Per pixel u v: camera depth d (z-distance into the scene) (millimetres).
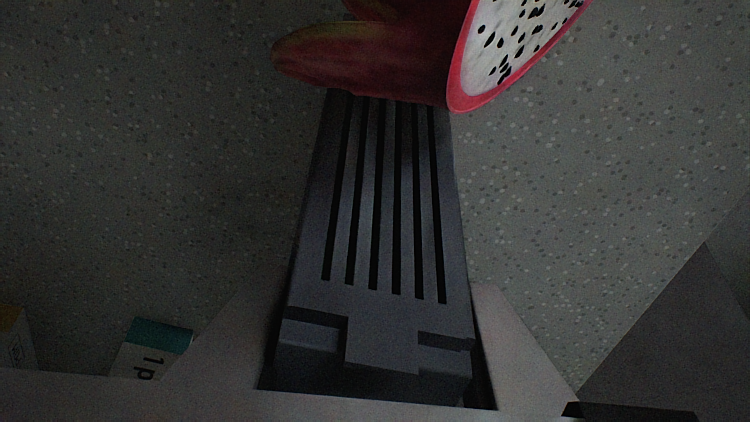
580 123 201
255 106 204
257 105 204
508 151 210
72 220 240
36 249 251
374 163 116
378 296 90
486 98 114
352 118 126
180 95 203
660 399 806
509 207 225
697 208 221
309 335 85
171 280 259
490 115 201
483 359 92
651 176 213
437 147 125
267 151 215
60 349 293
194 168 221
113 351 292
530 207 225
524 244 236
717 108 196
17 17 188
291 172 220
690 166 210
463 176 217
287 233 238
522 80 193
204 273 255
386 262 96
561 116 200
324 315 86
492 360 90
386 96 98
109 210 236
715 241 1428
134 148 217
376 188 185
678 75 189
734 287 1517
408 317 88
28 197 234
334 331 87
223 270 253
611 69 189
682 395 804
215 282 258
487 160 213
